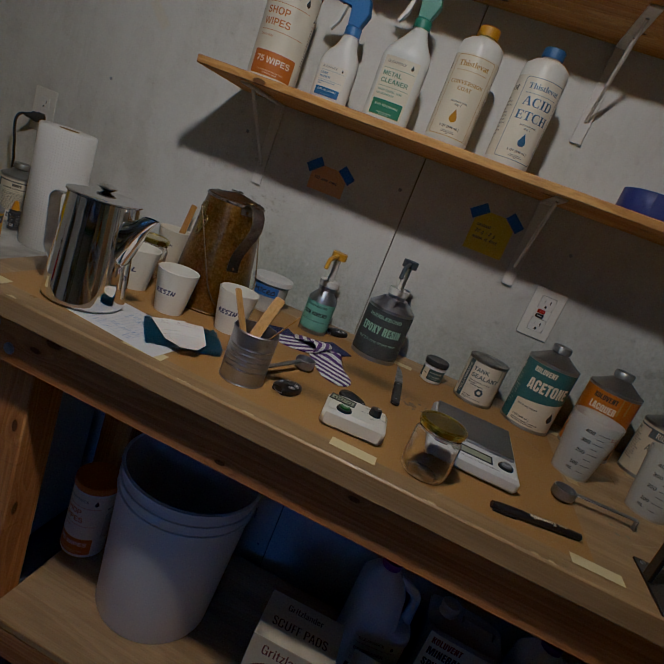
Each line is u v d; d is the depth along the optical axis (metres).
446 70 1.139
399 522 0.732
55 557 1.239
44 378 0.851
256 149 1.289
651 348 1.141
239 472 0.787
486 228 1.181
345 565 1.462
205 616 1.238
